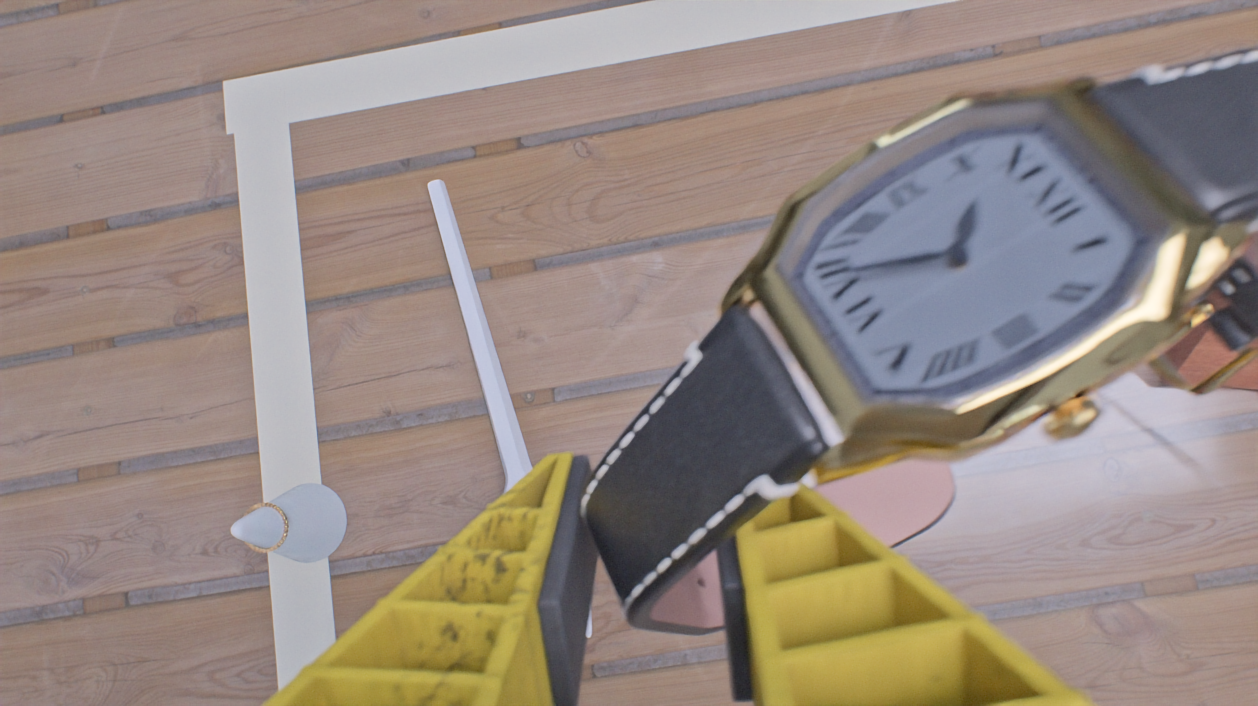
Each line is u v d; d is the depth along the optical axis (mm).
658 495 75
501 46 419
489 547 88
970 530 365
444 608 72
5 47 446
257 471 400
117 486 406
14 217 432
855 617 71
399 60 423
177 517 401
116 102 435
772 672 58
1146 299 56
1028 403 57
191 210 423
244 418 405
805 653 60
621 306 394
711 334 70
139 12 442
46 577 403
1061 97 62
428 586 78
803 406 64
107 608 398
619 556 81
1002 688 58
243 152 424
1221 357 342
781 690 56
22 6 449
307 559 384
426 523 389
